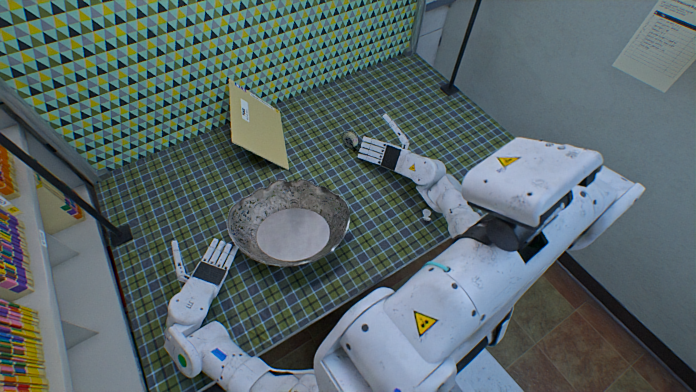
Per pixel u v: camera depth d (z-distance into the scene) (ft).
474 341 2.060
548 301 5.777
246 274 3.323
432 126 4.376
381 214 3.686
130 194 3.807
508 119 5.686
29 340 2.152
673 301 4.726
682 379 5.144
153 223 3.614
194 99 3.874
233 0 3.316
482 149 4.177
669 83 3.674
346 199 3.784
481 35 5.386
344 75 4.854
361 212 3.698
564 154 1.238
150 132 3.882
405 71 4.953
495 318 1.703
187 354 2.241
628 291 5.240
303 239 3.379
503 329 2.573
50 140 3.276
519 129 5.588
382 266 3.374
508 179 1.220
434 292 1.356
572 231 1.546
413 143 4.221
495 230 1.347
